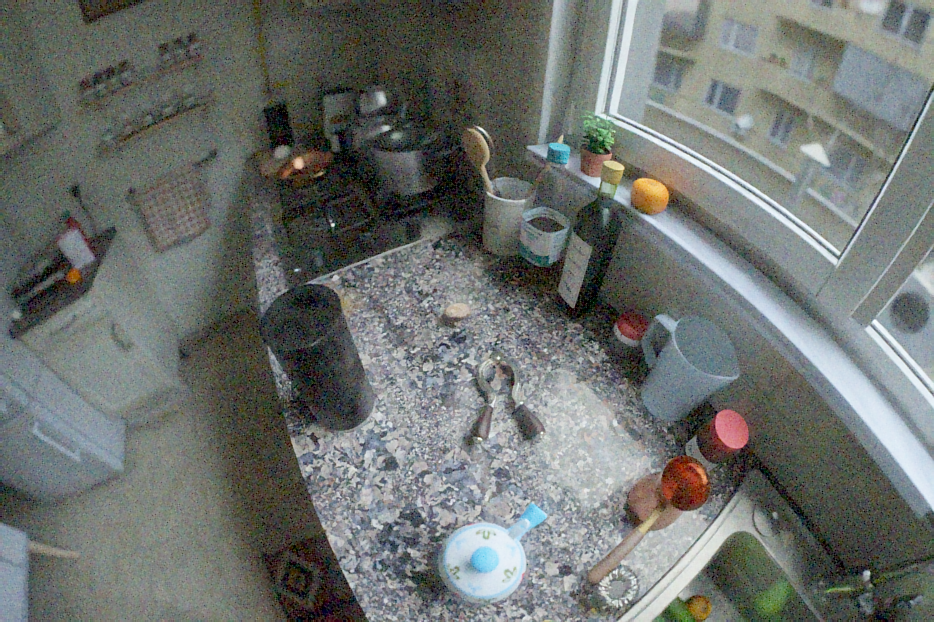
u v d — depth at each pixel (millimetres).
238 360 1588
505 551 308
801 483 376
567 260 586
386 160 770
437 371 558
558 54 535
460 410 513
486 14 590
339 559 353
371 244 751
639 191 483
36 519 689
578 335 620
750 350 428
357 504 407
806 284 351
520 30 544
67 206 757
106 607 603
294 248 736
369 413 490
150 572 791
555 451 474
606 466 458
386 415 500
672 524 393
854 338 311
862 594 201
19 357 568
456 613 321
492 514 411
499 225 704
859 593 204
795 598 287
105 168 814
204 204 1181
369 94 833
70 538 723
